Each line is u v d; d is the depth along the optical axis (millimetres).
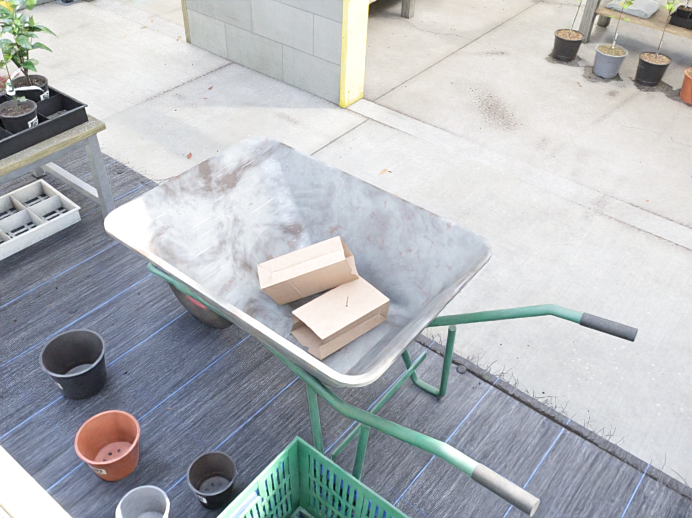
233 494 1774
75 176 2887
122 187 2839
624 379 2137
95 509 1726
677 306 2412
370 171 3017
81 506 1731
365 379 1317
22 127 2185
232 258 1840
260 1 3468
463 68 3911
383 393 2053
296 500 1631
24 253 2485
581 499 1805
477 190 2934
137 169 2951
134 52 3893
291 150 1969
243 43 3720
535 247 2641
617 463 1896
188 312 2284
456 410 2015
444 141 3255
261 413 1977
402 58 3985
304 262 1723
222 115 3358
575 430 1977
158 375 2070
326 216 1931
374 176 2987
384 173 3009
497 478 1210
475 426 1973
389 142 3222
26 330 2191
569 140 3309
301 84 3597
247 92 3563
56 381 1916
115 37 4048
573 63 4032
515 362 2174
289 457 1531
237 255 1852
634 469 1883
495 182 2990
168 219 1773
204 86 3596
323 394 1619
